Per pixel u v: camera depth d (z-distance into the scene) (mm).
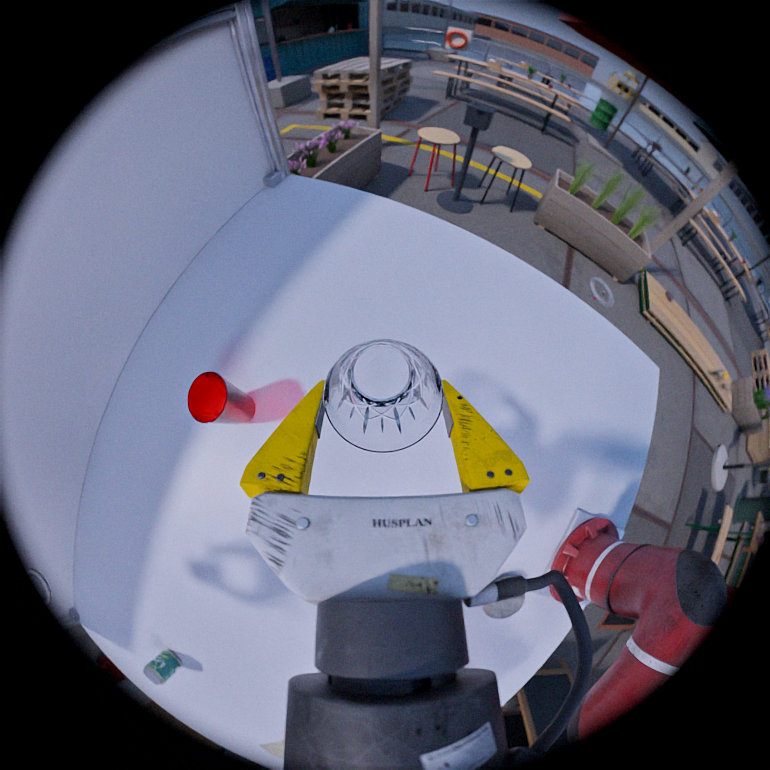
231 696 257
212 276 526
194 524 392
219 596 354
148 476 407
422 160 1942
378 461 441
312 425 162
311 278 524
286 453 141
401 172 1872
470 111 970
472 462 139
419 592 81
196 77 188
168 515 390
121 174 221
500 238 1705
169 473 413
